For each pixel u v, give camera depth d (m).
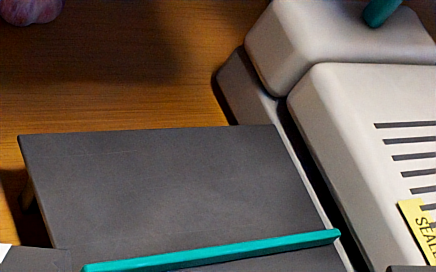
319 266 0.507
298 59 0.550
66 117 0.540
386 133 0.528
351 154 0.516
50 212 0.435
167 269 0.446
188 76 0.621
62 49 0.575
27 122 0.522
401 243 0.487
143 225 0.460
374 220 0.502
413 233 0.486
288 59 0.555
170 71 0.615
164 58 0.620
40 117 0.530
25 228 0.476
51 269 0.130
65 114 0.541
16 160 0.501
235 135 0.539
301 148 0.564
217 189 0.504
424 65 0.606
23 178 0.495
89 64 0.579
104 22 0.612
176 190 0.487
